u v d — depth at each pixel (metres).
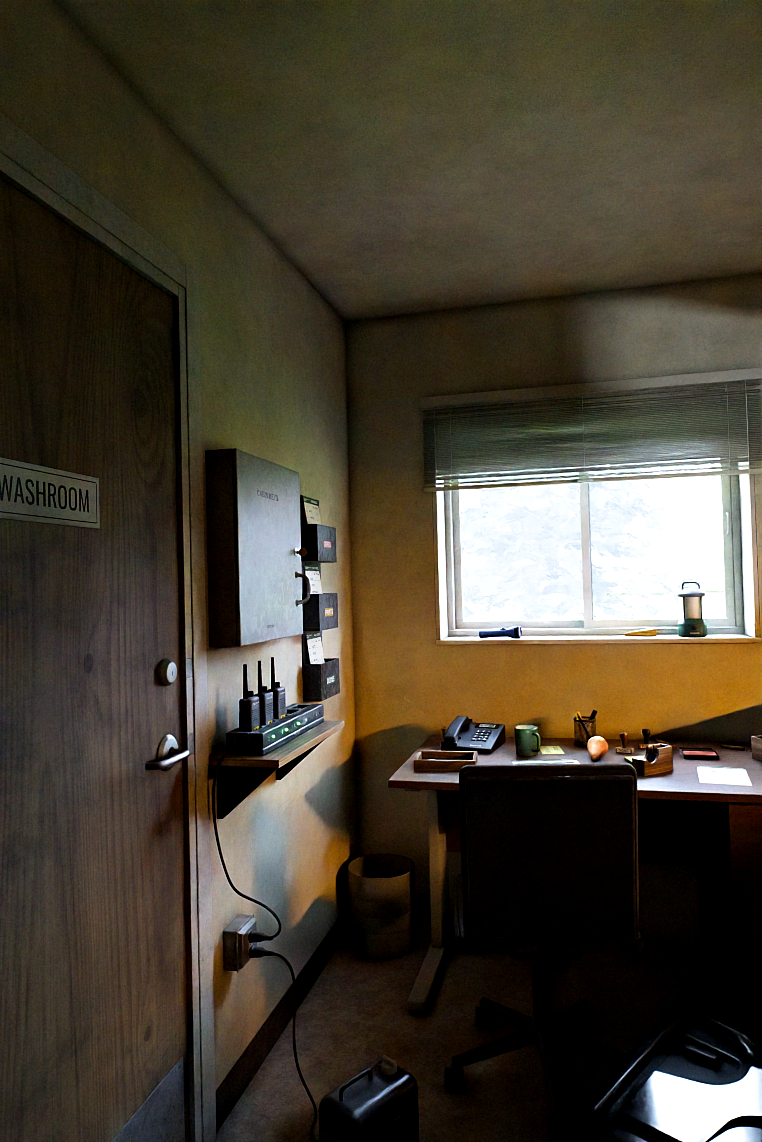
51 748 1.317
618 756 2.540
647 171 2.027
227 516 1.882
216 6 1.414
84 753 1.404
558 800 1.779
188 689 1.760
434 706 3.001
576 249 2.494
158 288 1.709
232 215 2.100
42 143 1.344
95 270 1.483
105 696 1.471
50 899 1.303
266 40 1.505
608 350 2.859
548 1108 1.900
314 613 2.509
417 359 3.042
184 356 1.790
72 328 1.409
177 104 1.696
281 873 2.291
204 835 1.804
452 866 2.973
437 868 2.673
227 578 1.879
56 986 1.311
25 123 1.303
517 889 1.800
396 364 3.063
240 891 2.017
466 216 2.250
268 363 2.317
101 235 1.486
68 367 1.394
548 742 2.789
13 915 1.218
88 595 1.430
